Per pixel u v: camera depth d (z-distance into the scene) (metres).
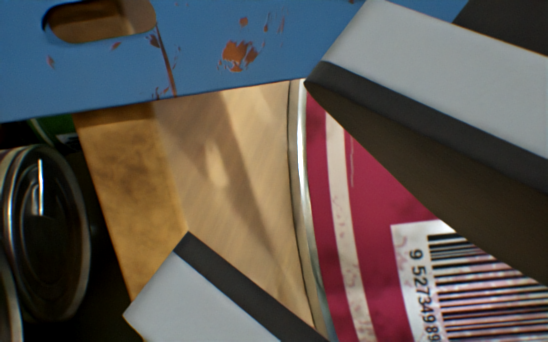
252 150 0.277
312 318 0.311
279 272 0.286
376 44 0.073
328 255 0.304
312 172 0.305
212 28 0.203
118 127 0.220
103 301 0.596
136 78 0.210
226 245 0.249
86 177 0.745
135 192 0.225
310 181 0.304
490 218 0.075
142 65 0.209
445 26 0.070
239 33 0.203
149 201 0.225
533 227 0.068
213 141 0.249
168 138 0.223
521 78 0.064
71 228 0.543
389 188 0.299
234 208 0.257
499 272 0.295
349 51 0.074
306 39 0.201
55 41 0.213
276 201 0.291
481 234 0.082
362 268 0.303
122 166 0.223
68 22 0.212
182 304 0.071
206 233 0.237
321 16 0.199
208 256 0.072
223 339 0.067
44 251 0.514
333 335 0.314
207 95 0.249
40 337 0.579
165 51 0.207
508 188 0.063
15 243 0.489
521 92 0.063
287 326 0.065
